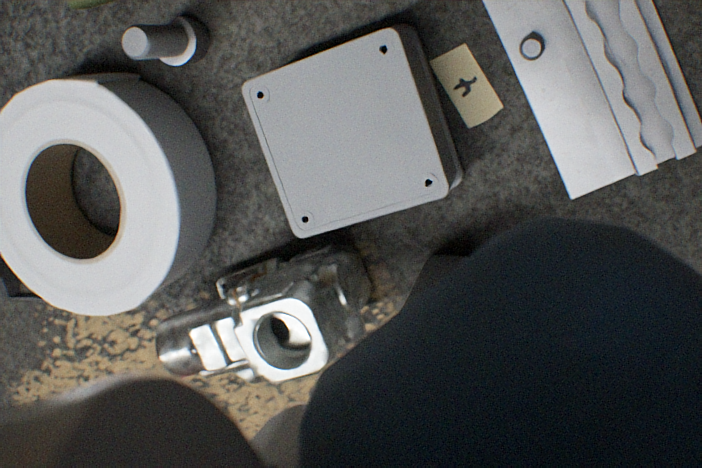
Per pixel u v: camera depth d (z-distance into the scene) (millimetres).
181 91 436
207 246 463
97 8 436
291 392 478
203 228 440
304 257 419
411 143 358
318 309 347
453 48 386
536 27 368
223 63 424
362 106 359
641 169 365
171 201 399
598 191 387
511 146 393
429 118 358
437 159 356
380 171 366
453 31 384
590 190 385
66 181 468
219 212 453
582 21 352
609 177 380
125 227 412
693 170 369
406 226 423
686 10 347
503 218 406
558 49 369
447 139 388
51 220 449
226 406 496
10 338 536
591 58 356
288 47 411
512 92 385
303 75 363
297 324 366
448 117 398
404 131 357
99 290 431
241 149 437
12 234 438
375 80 354
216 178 447
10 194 430
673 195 376
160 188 398
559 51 369
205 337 389
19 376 545
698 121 359
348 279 391
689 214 377
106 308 433
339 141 368
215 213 454
